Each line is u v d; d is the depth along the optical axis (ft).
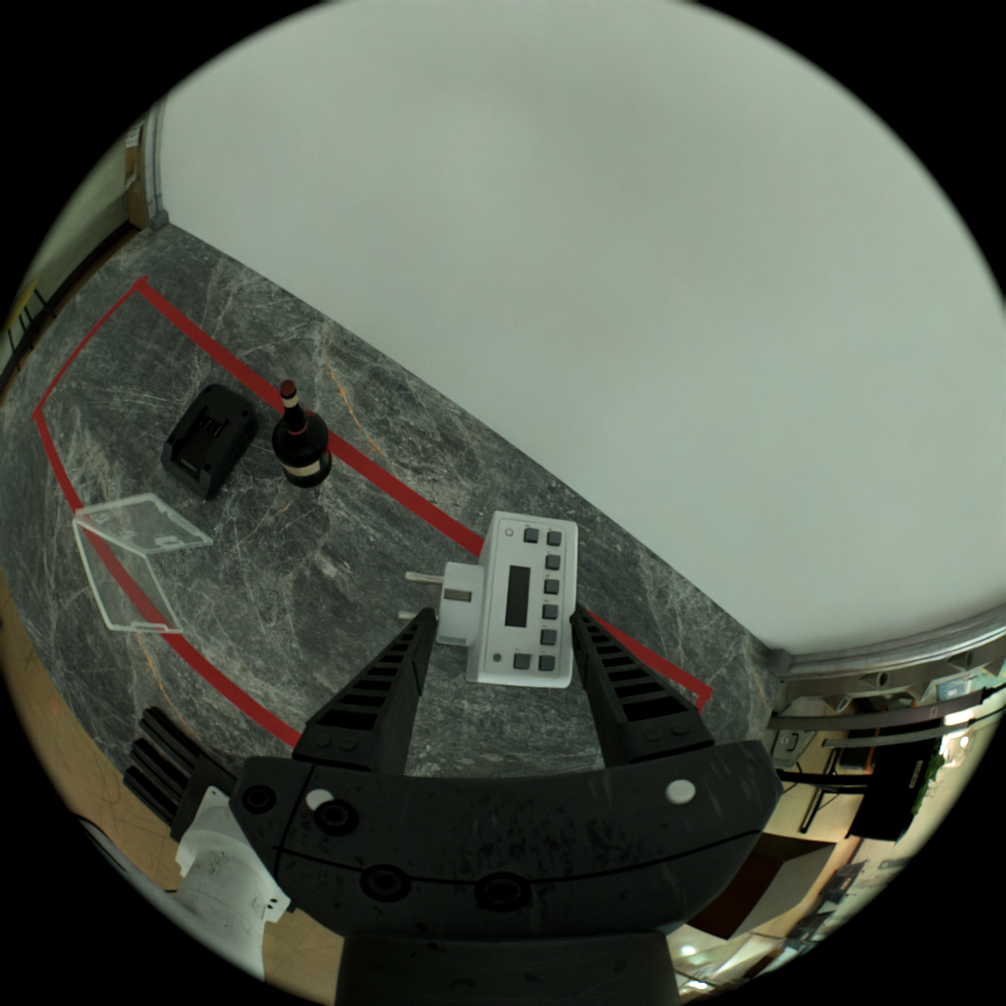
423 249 1.102
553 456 1.691
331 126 0.724
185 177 0.978
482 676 0.459
